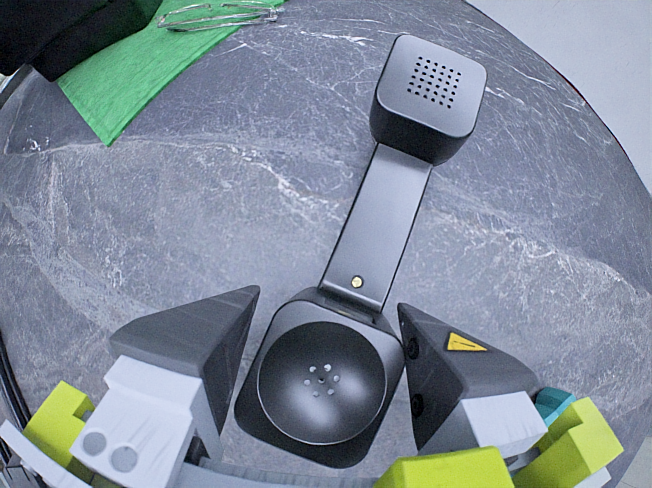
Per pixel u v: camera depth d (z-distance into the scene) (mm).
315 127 168
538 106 177
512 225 152
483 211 154
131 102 178
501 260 147
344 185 158
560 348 132
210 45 190
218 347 59
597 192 158
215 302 81
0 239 159
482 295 142
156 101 181
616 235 148
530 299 140
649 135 125
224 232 153
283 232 153
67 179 168
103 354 136
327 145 165
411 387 79
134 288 146
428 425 61
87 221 158
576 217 152
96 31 177
